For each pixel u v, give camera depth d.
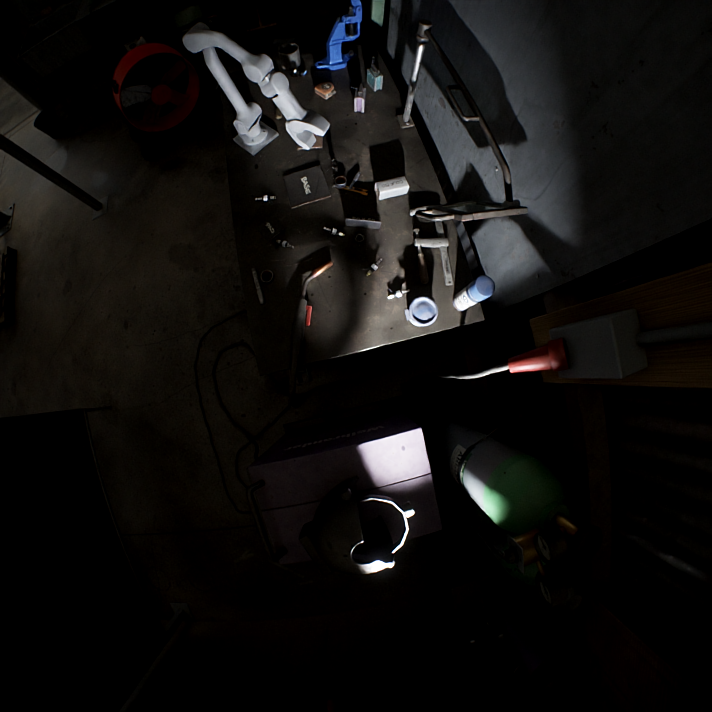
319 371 1.813
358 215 0.982
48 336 1.808
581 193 0.487
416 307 0.907
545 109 0.479
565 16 0.309
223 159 1.898
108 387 1.791
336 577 1.732
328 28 2.005
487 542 0.671
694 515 0.395
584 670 0.597
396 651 1.267
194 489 1.759
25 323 1.812
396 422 1.077
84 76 1.870
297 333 0.923
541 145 0.543
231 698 1.011
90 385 1.790
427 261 0.979
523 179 0.658
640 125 0.296
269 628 1.603
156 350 1.811
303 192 0.983
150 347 1.812
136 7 1.495
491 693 0.846
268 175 0.995
